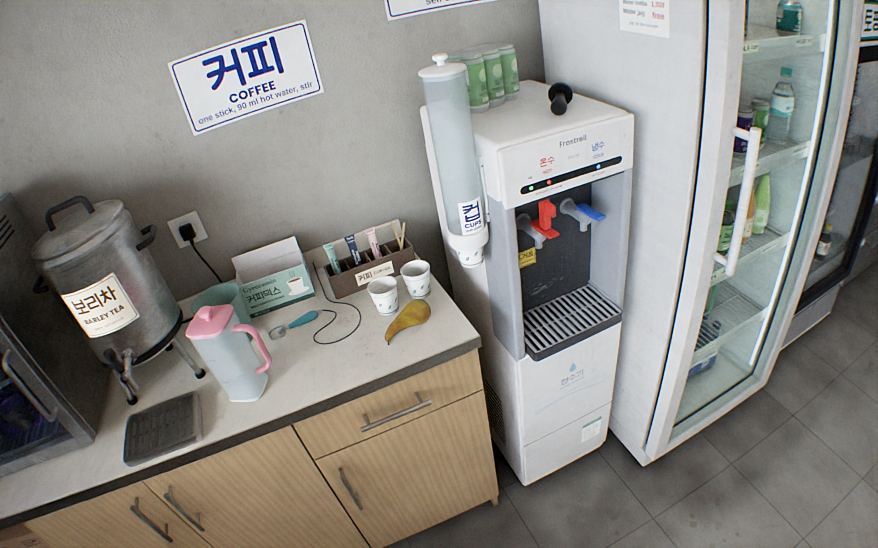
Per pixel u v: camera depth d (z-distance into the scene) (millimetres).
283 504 1203
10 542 1005
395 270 1344
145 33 951
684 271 1129
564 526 1572
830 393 1721
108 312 912
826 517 1328
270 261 1335
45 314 955
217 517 1137
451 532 1630
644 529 1497
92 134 1015
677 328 1230
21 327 837
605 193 1178
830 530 1287
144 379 1179
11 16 779
